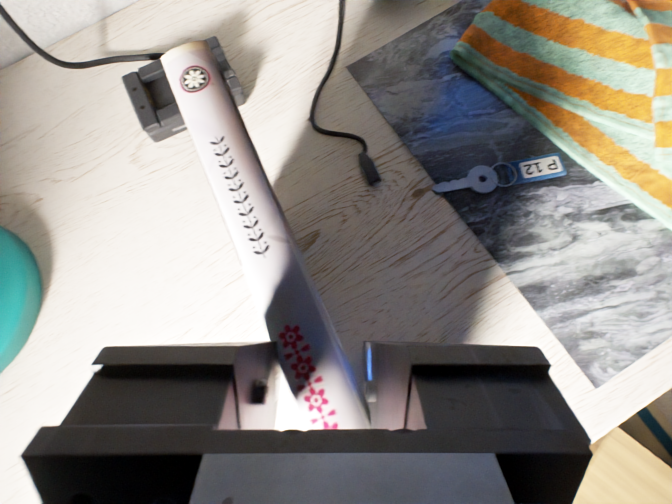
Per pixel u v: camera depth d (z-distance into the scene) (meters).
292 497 0.055
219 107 0.174
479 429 0.064
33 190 0.389
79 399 0.073
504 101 0.389
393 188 0.374
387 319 0.343
